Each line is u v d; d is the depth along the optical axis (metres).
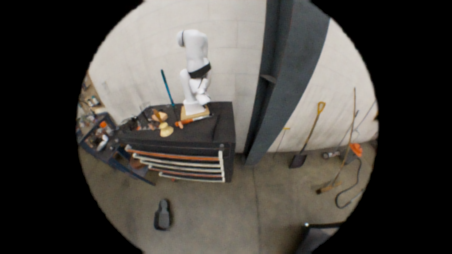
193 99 0.540
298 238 0.486
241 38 0.491
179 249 0.457
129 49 0.448
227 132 0.472
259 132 0.683
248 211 0.830
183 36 0.263
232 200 0.937
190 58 0.313
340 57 0.405
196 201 0.912
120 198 0.703
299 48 0.253
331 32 0.293
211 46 0.535
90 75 0.446
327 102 0.755
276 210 0.801
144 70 0.613
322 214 0.606
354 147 0.872
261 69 0.605
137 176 0.737
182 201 0.893
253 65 0.622
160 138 0.432
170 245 0.469
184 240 0.549
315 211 0.671
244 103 0.865
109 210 0.485
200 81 0.420
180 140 0.426
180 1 0.279
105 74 0.531
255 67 0.632
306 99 0.773
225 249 0.512
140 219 0.600
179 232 0.610
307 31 0.192
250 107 0.893
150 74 0.648
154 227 0.550
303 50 0.254
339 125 0.977
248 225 0.708
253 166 1.270
